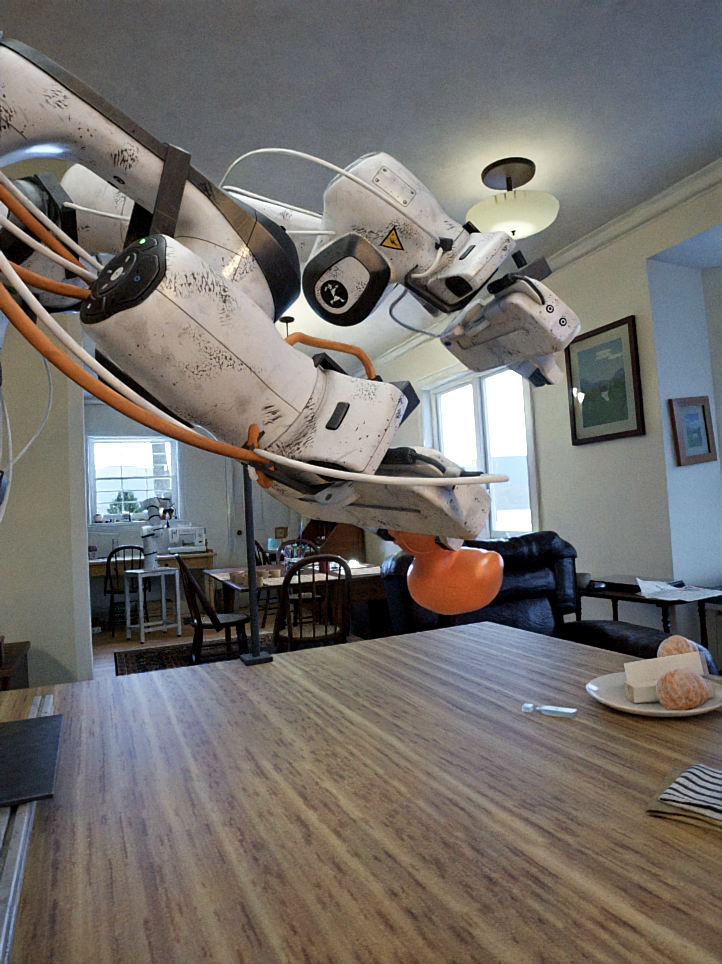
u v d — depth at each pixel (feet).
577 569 11.547
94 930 1.478
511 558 8.615
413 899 1.566
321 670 3.974
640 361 10.029
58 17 5.286
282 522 25.676
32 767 2.256
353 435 1.223
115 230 2.215
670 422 9.764
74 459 6.952
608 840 1.779
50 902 1.596
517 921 1.449
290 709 3.210
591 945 1.343
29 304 0.838
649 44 6.027
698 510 9.886
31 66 1.129
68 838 1.944
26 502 6.720
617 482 10.579
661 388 9.734
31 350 6.847
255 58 6.037
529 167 8.255
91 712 3.284
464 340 2.367
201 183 1.367
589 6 5.513
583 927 1.407
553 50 6.104
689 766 2.227
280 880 1.682
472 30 5.797
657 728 2.625
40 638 6.674
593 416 10.986
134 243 1.163
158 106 6.675
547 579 8.773
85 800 2.222
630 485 10.312
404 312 14.683
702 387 10.147
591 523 11.182
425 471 1.292
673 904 1.458
